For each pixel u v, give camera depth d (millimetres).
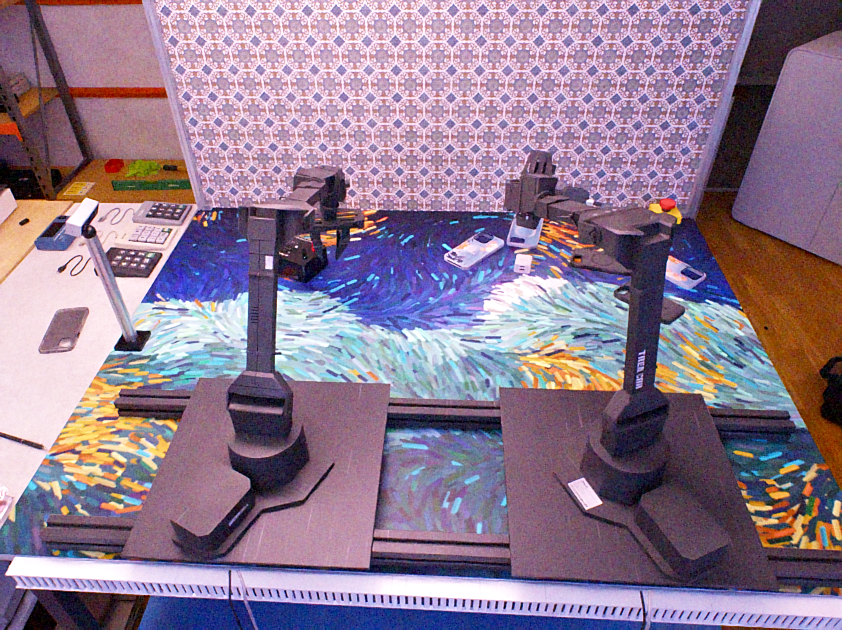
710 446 1089
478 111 1610
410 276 1564
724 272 2952
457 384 1277
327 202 1308
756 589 942
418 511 1054
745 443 1150
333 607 1540
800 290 2838
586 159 1676
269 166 1747
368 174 1744
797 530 1015
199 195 1798
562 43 1492
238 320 1445
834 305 2752
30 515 1061
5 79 2821
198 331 1418
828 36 2831
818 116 2773
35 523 1049
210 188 1803
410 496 1077
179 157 3527
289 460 1013
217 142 1710
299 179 1189
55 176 3397
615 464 965
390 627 1500
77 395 1401
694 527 911
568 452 1074
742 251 3082
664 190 1720
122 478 1116
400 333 1400
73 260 1811
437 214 1790
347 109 1628
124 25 3084
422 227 1738
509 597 942
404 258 1624
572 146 1655
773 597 935
